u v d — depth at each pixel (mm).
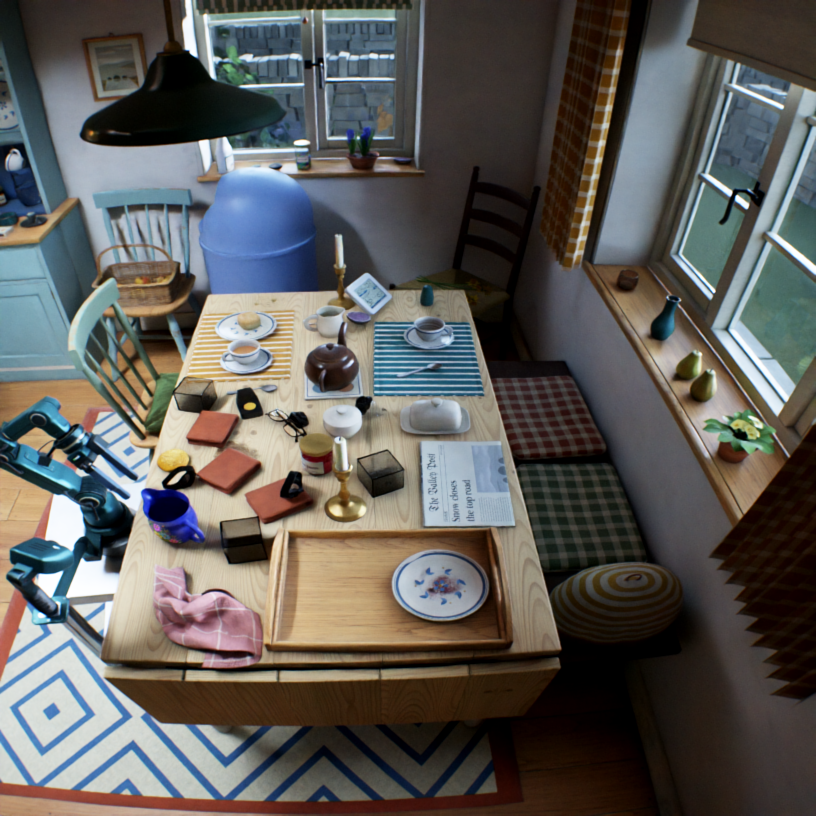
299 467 1496
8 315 2558
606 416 2014
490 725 1670
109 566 1415
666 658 1549
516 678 1157
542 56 2268
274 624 1129
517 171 2675
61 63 2135
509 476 1488
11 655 1760
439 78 2331
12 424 1135
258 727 1646
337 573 1256
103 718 1628
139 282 2653
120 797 1444
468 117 2469
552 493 1787
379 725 1666
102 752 1544
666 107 1653
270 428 1600
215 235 2344
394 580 1228
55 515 1528
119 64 2165
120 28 2060
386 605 1199
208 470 1440
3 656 1753
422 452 1536
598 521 1709
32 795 1414
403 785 1525
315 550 1299
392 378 1768
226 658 1099
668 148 1756
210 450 1533
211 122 892
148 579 1231
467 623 1170
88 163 2492
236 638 1116
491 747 1615
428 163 2628
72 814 1391
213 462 1460
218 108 912
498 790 1514
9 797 1402
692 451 1456
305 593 1215
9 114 2236
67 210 2503
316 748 1604
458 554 1282
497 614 1169
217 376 1760
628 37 1574
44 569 907
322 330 1888
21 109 2095
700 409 1492
